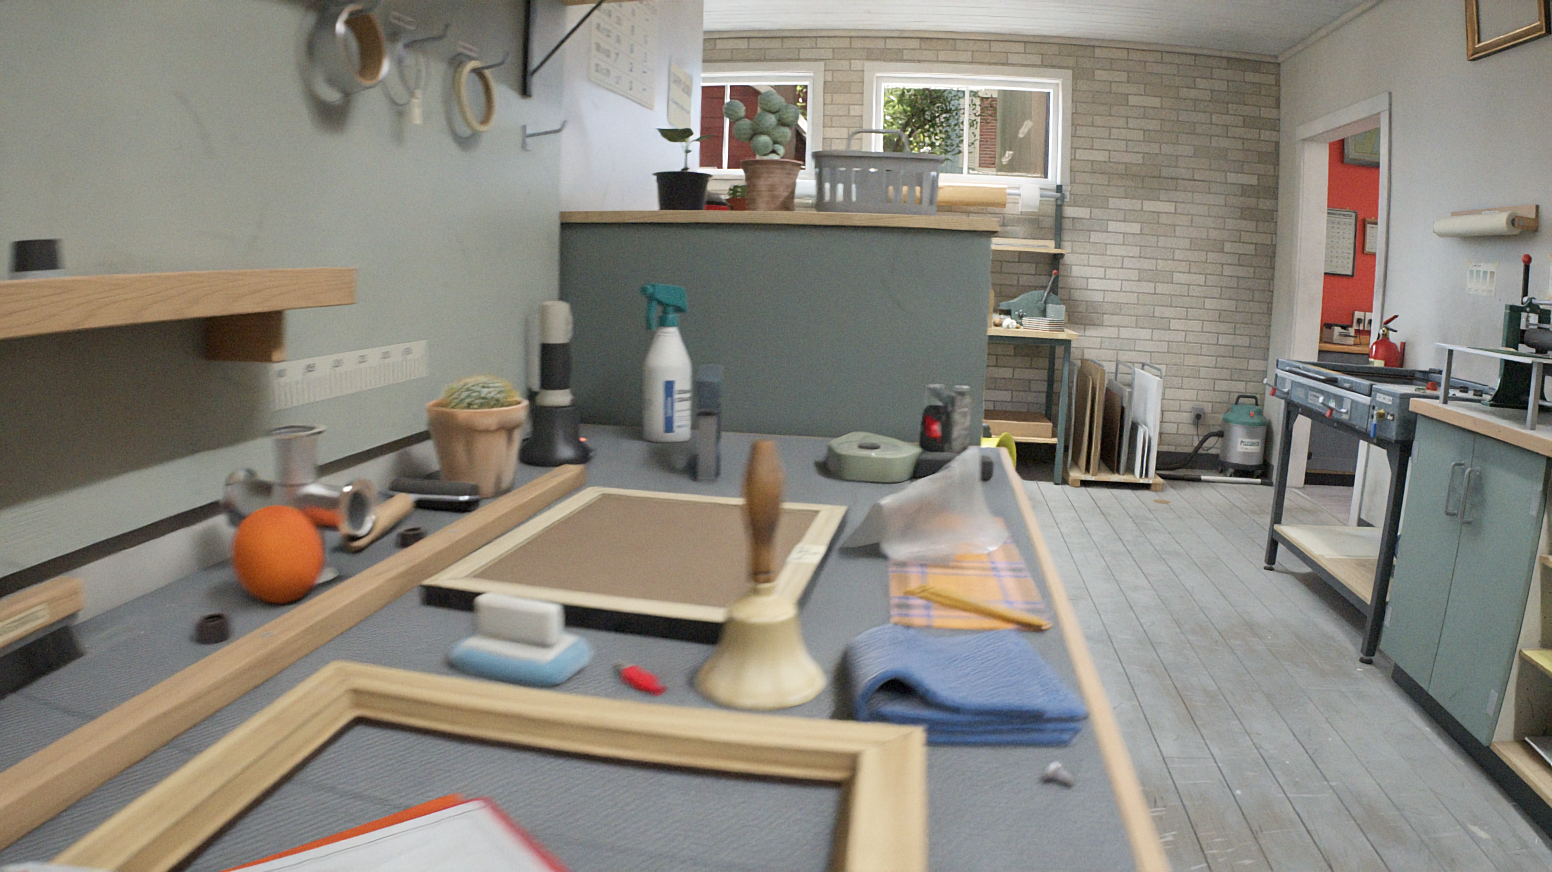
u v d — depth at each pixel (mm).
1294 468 5276
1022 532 960
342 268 743
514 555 781
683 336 1514
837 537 911
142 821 342
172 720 449
